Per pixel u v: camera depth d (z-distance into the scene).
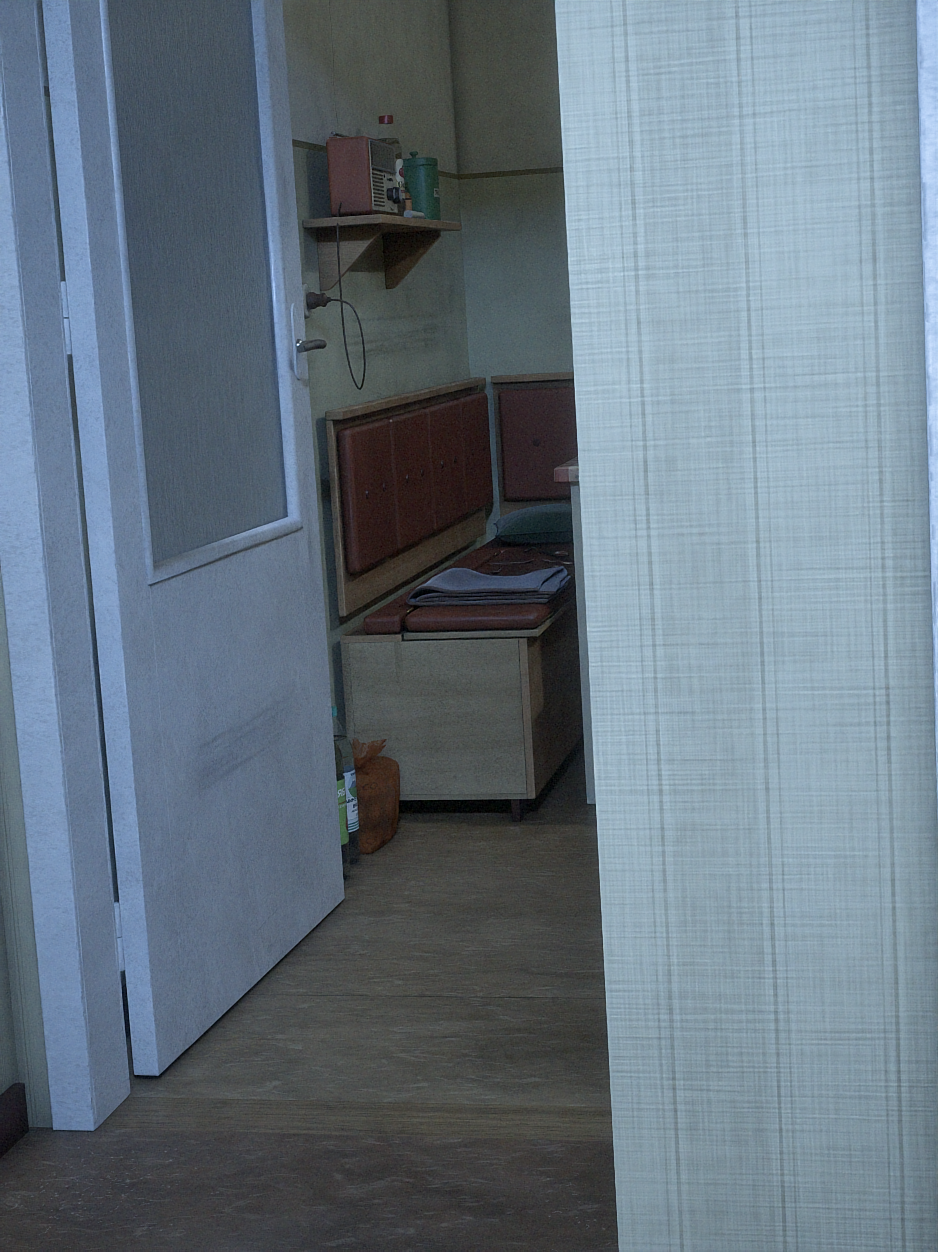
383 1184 2.734
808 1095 1.023
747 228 0.964
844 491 0.974
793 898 1.009
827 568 0.981
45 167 2.893
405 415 5.042
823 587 0.983
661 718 1.008
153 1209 2.699
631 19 0.960
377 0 5.148
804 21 0.945
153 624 3.166
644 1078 1.038
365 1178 2.756
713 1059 1.029
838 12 0.941
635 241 0.975
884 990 1.007
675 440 0.986
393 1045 3.246
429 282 5.611
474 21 5.917
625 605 1.003
